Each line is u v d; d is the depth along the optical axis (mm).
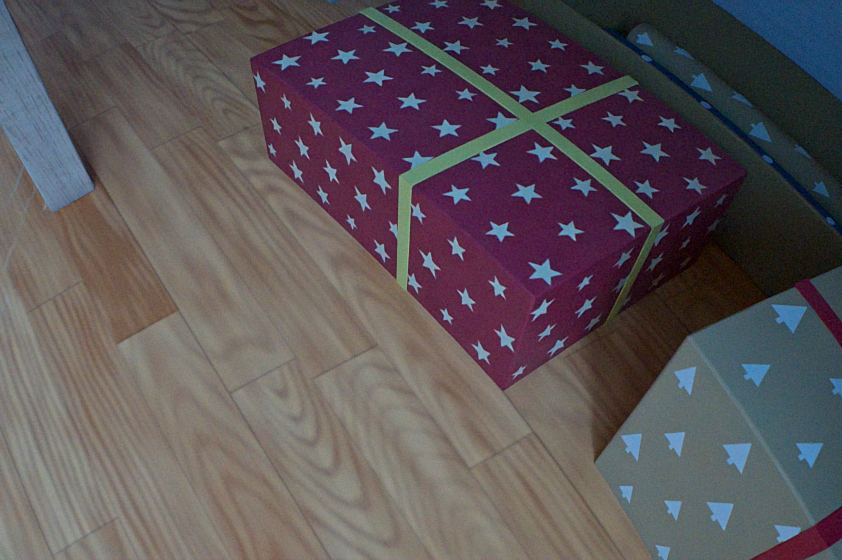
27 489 455
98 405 469
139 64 587
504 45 412
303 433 451
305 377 463
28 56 384
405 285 472
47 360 484
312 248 495
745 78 476
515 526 424
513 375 433
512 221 361
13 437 468
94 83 584
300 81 408
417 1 434
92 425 465
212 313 484
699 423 302
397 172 377
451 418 447
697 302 463
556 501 427
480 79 398
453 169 375
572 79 398
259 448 450
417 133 386
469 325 430
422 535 426
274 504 439
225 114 550
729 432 282
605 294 407
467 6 430
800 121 454
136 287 497
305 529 433
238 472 447
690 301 463
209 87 564
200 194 520
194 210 515
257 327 477
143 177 533
